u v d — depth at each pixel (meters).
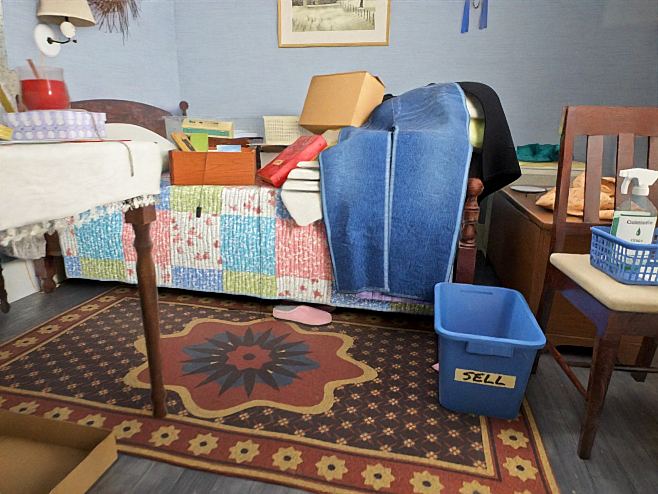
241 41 3.080
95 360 1.528
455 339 1.191
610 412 1.314
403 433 1.194
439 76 2.858
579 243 1.524
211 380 1.423
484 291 1.562
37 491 0.986
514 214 1.984
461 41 2.777
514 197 2.067
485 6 2.685
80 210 0.823
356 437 1.174
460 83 1.731
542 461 1.102
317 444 1.146
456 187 1.545
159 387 1.211
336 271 1.703
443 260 1.588
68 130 0.875
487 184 1.797
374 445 1.146
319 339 1.713
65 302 2.034
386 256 1.625
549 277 1.357
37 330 1.739
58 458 1.083
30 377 1.419
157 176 1.051
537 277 1.585
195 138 2.195
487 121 1.651
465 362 1.224
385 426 1.221
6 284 1.990
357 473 1.052
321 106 2.130
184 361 1.534
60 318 1.850
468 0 2.699
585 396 1.098
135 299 2.065
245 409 1.281
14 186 0.686
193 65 3.200
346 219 1.637
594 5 2.576
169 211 1.895
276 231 1.797
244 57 3.104
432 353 1.623
